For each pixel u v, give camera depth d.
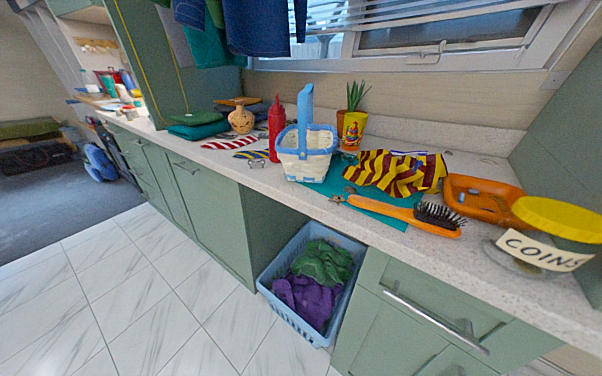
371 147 0.744
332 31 0.819
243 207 0.716
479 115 0.657
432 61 0.699
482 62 0.653
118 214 1.757
